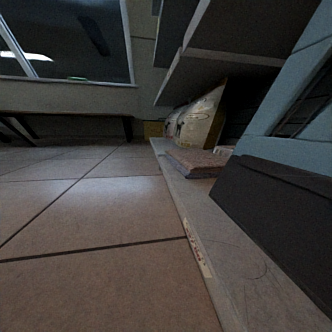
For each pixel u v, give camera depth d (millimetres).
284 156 80
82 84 1153
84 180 398
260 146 96
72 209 262
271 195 92
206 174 244
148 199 303
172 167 320
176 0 351
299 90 71
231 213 140
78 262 162
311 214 71
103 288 137
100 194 321
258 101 433
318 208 67
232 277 89
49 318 115
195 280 145
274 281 87
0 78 1036
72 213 251
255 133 99
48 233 204
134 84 1271
